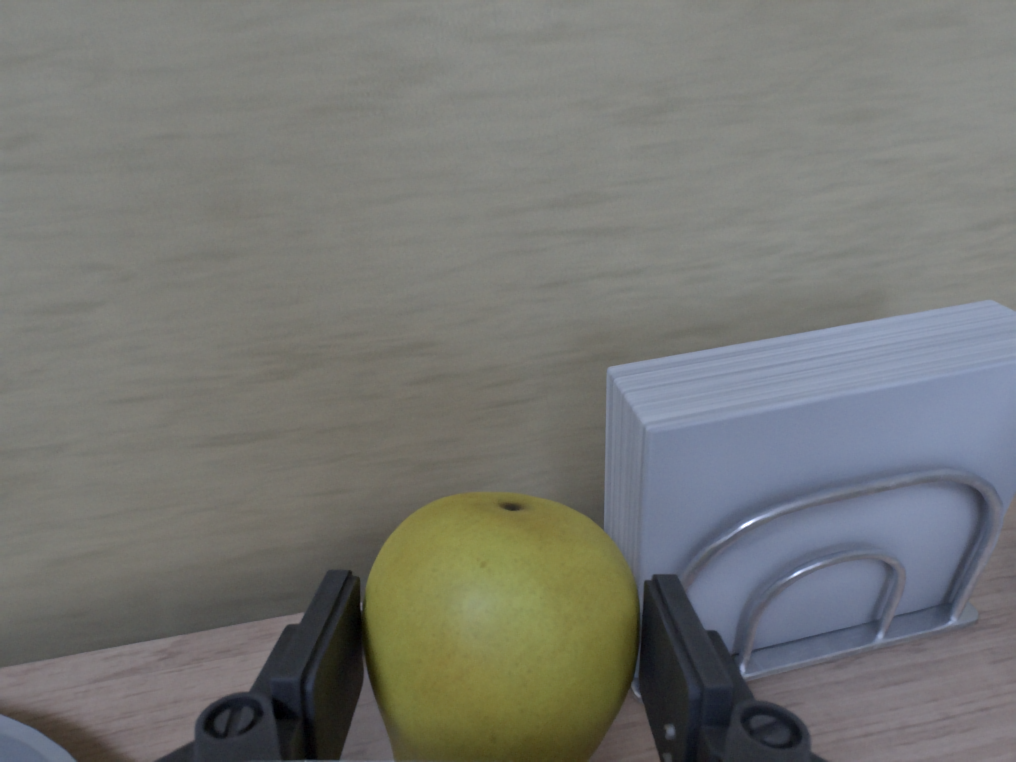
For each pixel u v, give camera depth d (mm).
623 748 231
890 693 240
